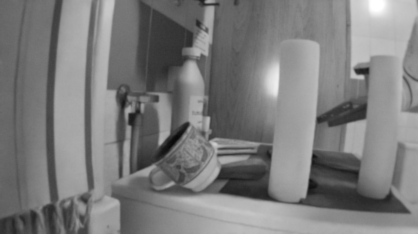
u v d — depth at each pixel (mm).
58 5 246
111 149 498
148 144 631
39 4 219
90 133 307
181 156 368
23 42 205
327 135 878
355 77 1649
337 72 859
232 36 980
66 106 271
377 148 385
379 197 382
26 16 203
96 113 344
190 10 793
